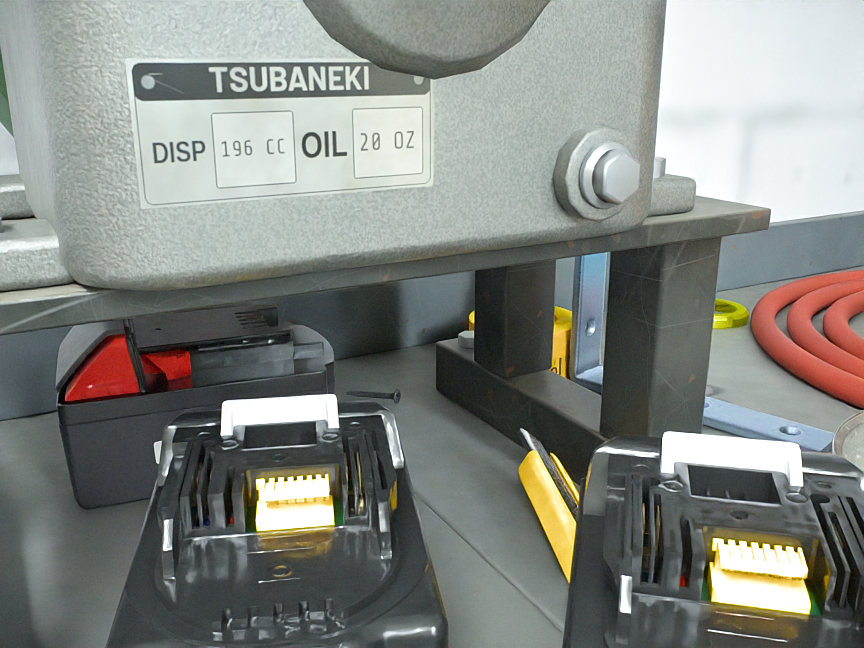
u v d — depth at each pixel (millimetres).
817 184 728
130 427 345
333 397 251
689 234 276
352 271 220
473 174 212
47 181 190
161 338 365
